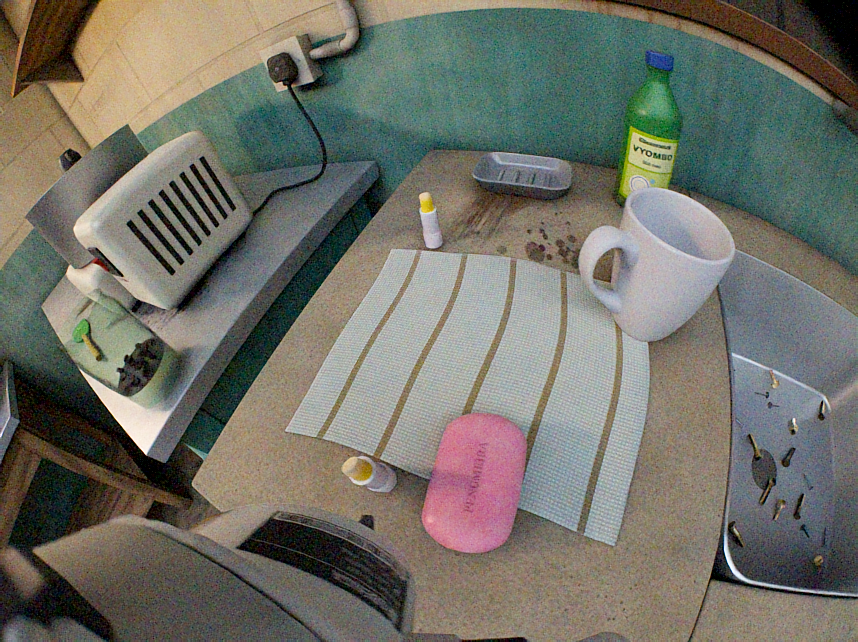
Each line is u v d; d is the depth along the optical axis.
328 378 0.279
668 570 0.129
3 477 0.541
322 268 0.562
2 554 0.508
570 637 0.132
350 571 0.062
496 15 0.240
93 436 1.169
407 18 0.288
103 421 1.275
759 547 0.179
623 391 0.199
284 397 0.284
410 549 0.192
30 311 0.869
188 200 0.382
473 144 0.430
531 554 0.168
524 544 0.173
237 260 0.475
